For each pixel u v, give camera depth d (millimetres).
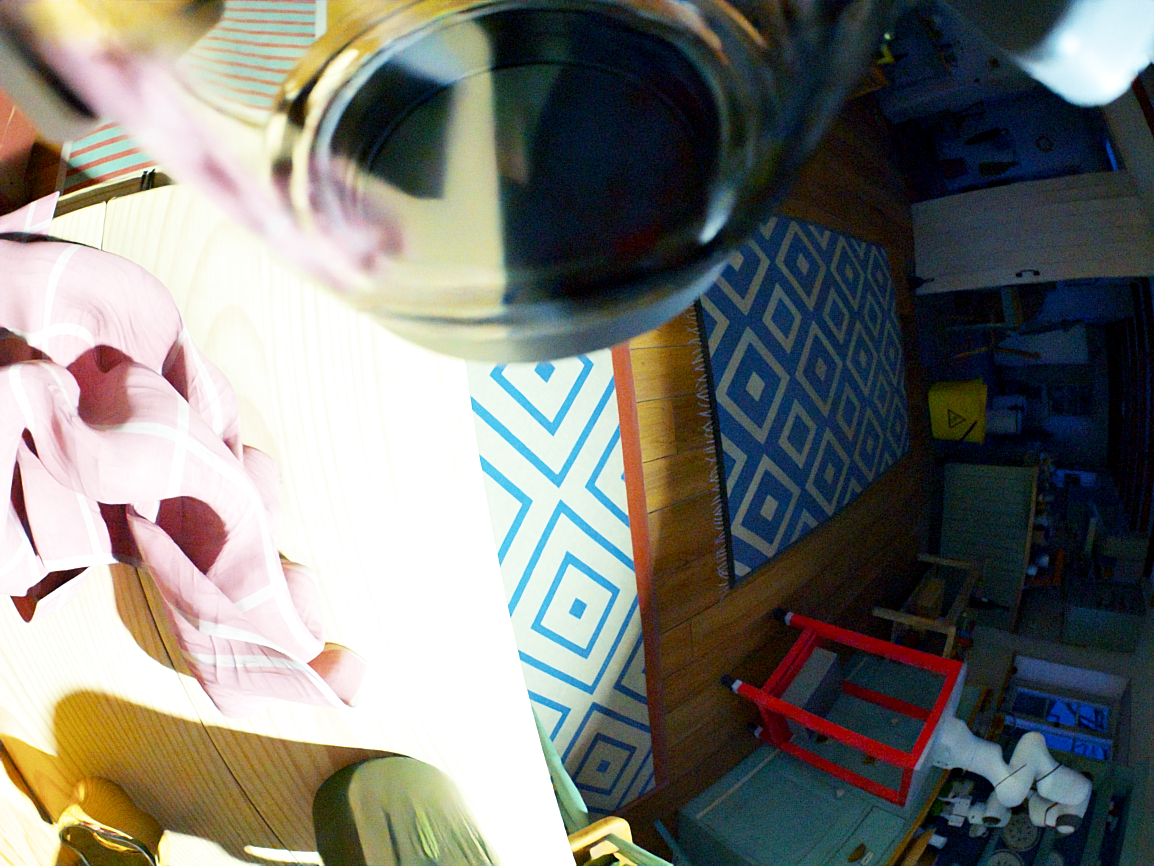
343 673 155
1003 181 3958
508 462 1023
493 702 211
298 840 149
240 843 131
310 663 157
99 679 105
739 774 1574
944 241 2396
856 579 2083
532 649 1073
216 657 115
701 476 1360
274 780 148
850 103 2186
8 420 53
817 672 1356
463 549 201
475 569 205
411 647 189
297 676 122
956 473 2640
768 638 1639
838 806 1232
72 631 100
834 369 1804
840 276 1855
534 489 1060
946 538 2751
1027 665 1897
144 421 92
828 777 1399
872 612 2282
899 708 1267
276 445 157
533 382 1047
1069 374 4296
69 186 417
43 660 87
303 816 153
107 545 102
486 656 209
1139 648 1210
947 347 3140
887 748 909
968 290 3415
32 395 61
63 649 95
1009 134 2854
